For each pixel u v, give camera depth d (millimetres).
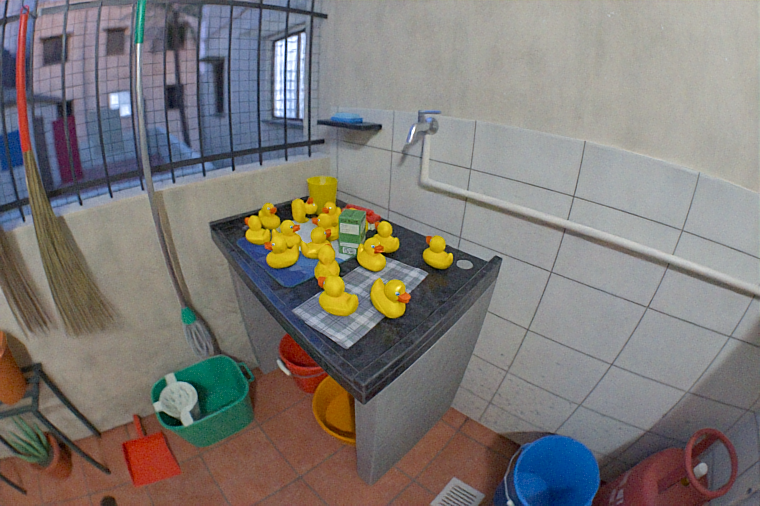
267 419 934
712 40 274
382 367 429
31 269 426
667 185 432
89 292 543
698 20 283
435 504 615
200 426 688
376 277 725
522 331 768
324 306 572
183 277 867
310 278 705
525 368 775
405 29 842
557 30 540
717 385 296
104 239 629
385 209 1075
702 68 315
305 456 797
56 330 489
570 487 497
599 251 577
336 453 827
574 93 558
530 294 734
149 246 754
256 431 866
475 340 867
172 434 730
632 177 493
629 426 498
